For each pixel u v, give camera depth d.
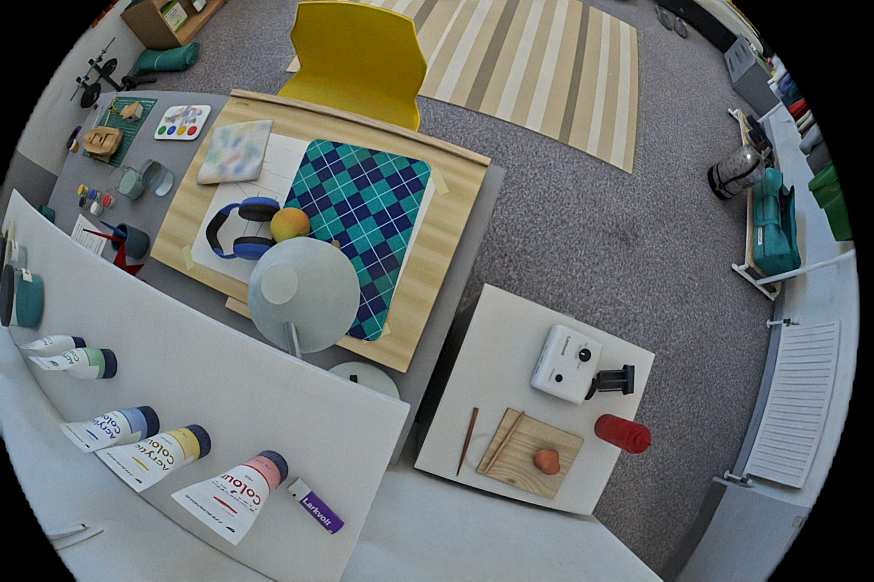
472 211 0.798
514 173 1.567
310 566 0.287
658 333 1.516
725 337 1.512
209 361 0.301
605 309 1.524
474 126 1.584
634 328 1.518
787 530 0.571
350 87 1.106
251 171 0.748
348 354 0.777
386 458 0.295
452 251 0.752
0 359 0.213
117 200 0.808
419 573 0.405
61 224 0.808
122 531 0.216
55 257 0.310
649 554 1.431
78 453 0.268
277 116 0.777
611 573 0.500
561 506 0.789
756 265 1.413
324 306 0.403
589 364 0.752
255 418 0.298
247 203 0.688
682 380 1.499
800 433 0.920
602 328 1.518
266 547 0.288
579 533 0.698
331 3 0.793
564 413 0.806
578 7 1.653
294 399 0.299
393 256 0.748
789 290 1.393
